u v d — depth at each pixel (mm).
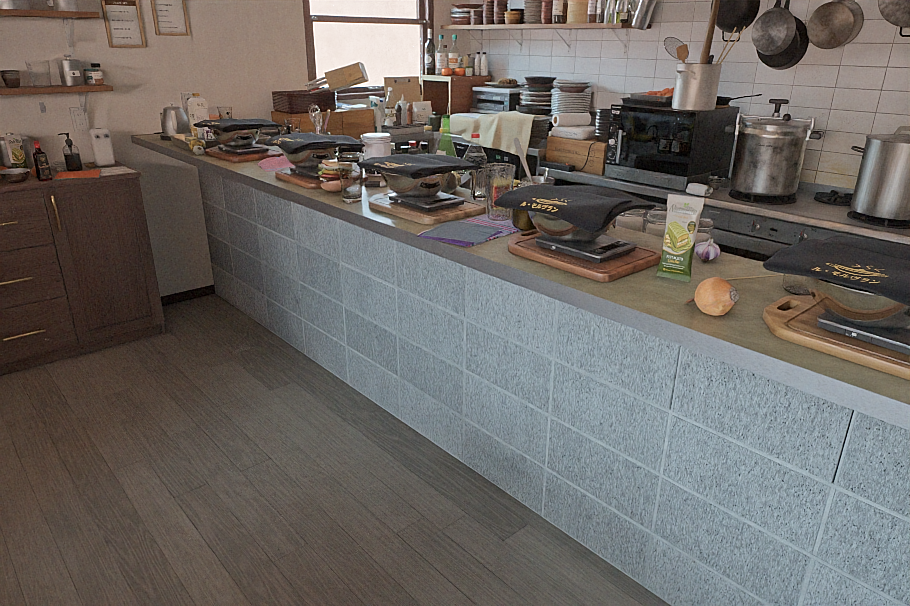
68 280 3100
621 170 3436
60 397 2881
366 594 1876
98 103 3343
